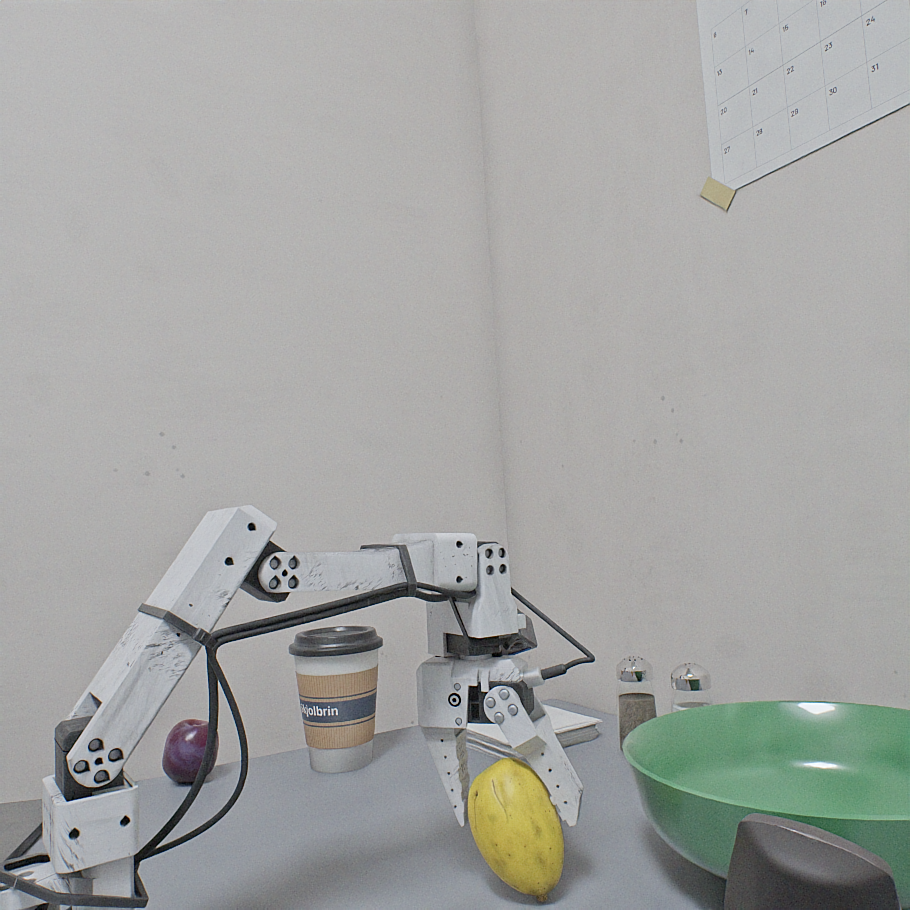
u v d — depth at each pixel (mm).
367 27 1042
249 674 880
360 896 476
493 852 448
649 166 823
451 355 1053
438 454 1027
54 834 339
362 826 587
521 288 1031
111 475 832
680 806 418
